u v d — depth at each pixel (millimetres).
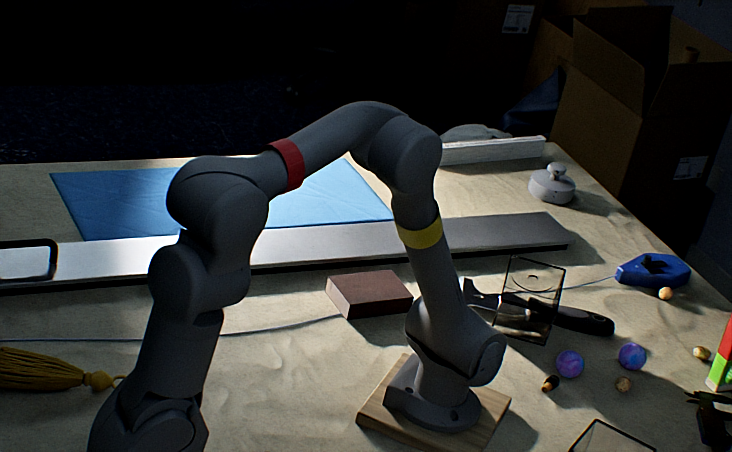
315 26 4894
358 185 2129
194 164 1171
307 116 4244
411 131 1298
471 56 4585
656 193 3789
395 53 4819
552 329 1881
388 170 1299
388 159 1296
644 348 1883
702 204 4228
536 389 1750
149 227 1906
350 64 4421
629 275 2016
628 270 2016
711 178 4320
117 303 1741
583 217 2187
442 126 4368
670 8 3909
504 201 2183
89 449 1302
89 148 3803
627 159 3675
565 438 1674
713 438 1713
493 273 1982
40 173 1985
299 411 1619
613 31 3857
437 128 4348
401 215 1386
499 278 1973
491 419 1649
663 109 3619
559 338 1864
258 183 1180
